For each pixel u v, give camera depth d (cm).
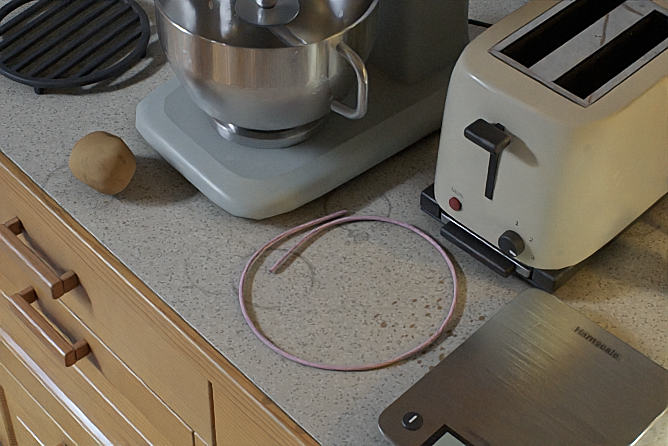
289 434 108.0
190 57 117.0
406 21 130.1
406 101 132.5
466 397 107.8
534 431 105.5
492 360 110.6
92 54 142.8
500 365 110.2
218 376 113.4
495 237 118.8
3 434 191.6
